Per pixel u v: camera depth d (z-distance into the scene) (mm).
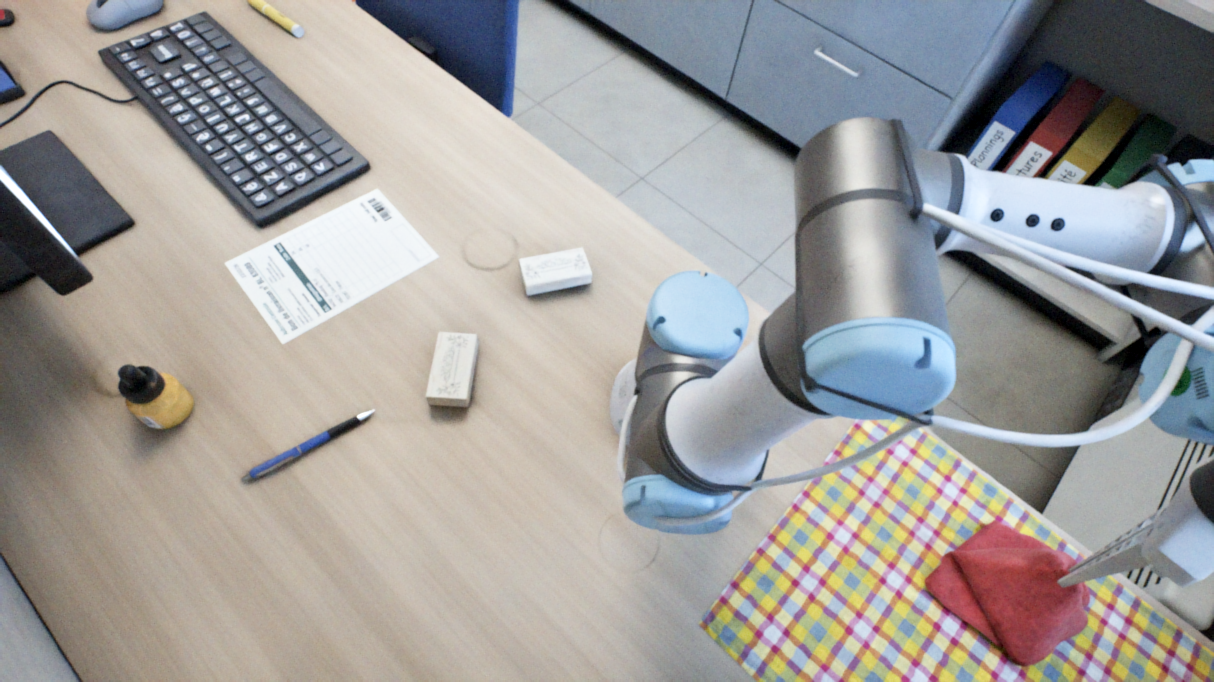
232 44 992
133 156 880
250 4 1062
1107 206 383
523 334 785
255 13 1060
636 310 818
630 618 629
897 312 313
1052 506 1276
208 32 994
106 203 820
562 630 618
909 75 1628
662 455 492
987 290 1858
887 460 738
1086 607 670
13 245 579
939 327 316
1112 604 674
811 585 658
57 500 641
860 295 323
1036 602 612
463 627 612
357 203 869
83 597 598
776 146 2101
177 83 930
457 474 688
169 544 628
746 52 1912
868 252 335
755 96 1985
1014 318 1813
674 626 628
